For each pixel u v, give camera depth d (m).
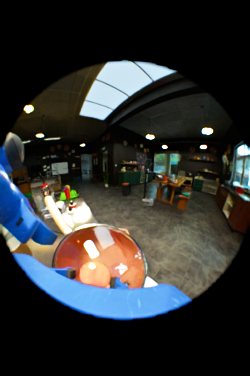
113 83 0.828
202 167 3.341
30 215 0.076
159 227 1.328
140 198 2.781
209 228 0.957
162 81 0.606
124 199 2.694
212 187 2.882
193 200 2.416
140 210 1.986
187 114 1.571
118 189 3.899
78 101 1.267
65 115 1.739
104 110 2.045
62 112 1.498
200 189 3.392
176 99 1.084
